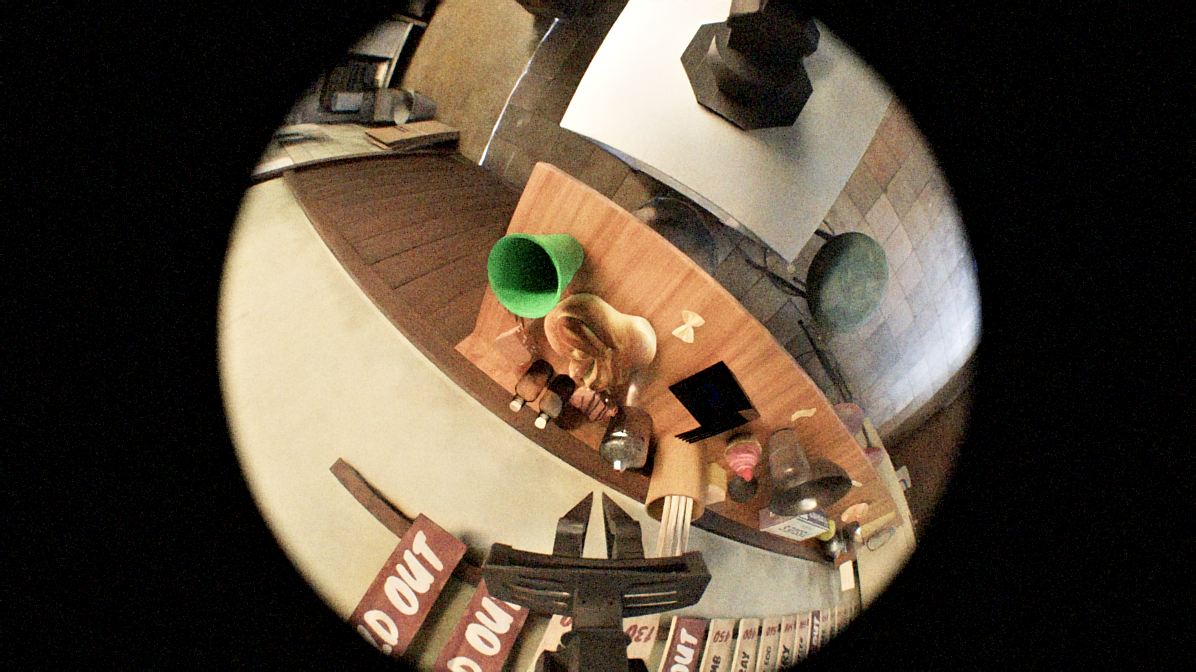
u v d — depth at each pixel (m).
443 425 0.318
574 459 0.381
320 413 0.203
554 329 0.318
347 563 0.116
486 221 0.769
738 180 0.312
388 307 0.358
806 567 0.425
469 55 0.761
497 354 0.441
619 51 0.244
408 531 0.179
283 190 0.294
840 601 0.332
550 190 0.272
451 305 0.470
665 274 0.286
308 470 0.151
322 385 0.225
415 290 0.437
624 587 0.105
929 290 0.619
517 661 0.130
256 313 0.172
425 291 0.451
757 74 0.167
